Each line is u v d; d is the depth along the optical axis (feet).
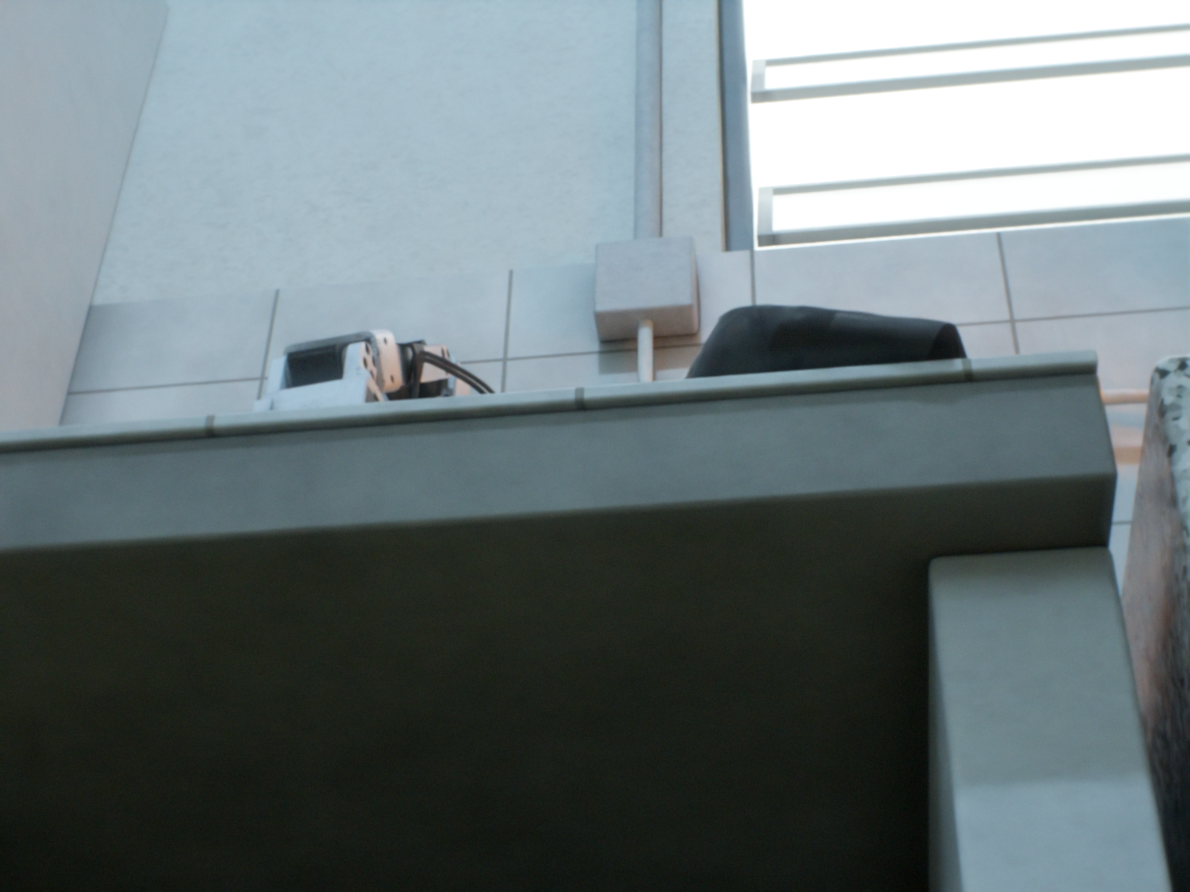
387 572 2.438
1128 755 2.179
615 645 2.563
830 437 2.360
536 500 2.357
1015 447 2.314
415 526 2.363
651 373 4.791
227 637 2.561
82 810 2.949
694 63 5.630
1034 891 2.089
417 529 2.365
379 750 2.789
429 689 2.656
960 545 2.378
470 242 5.271
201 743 2.782
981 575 2.361
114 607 2.509
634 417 2.421
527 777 2.845
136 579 2.458
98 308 5.298
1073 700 2.233
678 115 5.493
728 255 5.112
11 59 4.863
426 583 2.456
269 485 2.427
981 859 2.122
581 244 5.210
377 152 5.560
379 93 5.729
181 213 5.503
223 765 2.831
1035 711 2.231
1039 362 2.376
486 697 2.670
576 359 4.945
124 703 2.698
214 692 2.671
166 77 5.916
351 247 5.320
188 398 5.035
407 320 5.112
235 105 5.783
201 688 2.663
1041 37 6.052
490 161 5.471
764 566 2.417
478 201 5.371
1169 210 5.154
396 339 5.073
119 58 5.652
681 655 2.580
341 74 5.811
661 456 2.375
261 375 5.054
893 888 3.119
